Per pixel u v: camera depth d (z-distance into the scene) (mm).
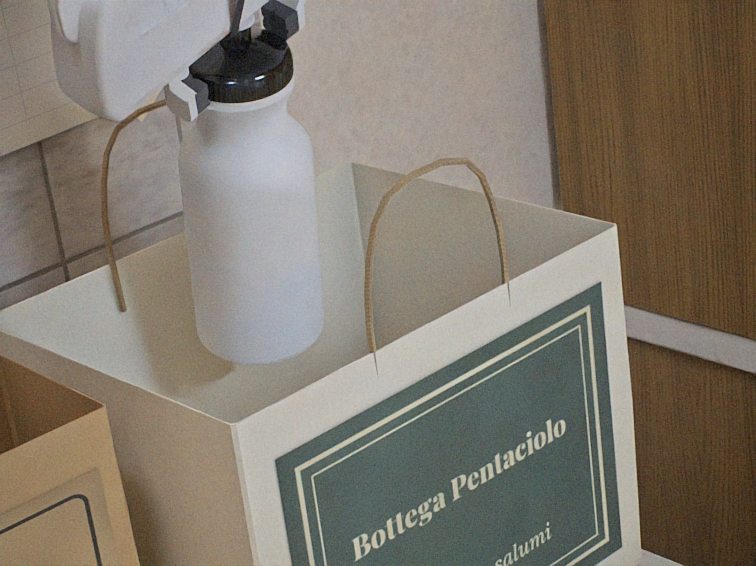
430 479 962
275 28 978
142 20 859
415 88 1344
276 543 895
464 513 987
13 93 1097
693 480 1487
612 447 1066
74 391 892
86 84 864
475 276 1132
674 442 1487
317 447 899
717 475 1465
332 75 1285
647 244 1414
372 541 941
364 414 917
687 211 1372
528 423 1008
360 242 1201
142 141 1174
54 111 1120
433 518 970
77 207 1150
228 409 1155
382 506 941
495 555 1012
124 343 1086
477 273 1129
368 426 921
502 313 975
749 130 1302
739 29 1277
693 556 1519
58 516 866
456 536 986
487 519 1001
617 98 1382
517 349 988
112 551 892
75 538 876
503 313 976
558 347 1012
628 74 1366
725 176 1333
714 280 1377
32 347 976
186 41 889
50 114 1118
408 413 939
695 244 1378
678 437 1482
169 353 1112
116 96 867
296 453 890
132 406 921
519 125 1431
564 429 1031
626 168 1401
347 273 1201
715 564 1504
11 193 1114
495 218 956
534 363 1001
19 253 1127
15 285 1130
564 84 1416
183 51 891
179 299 1108
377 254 1194
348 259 1199
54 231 1142
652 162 1380
